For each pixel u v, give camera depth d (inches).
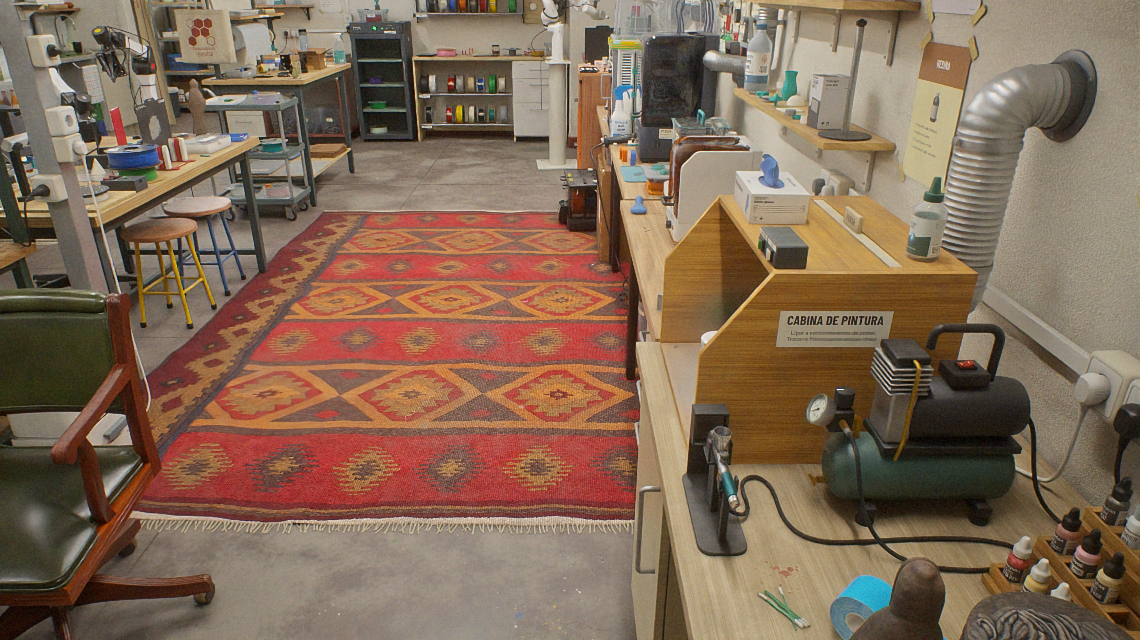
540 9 293.07
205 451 99.79
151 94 139.64
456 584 78.20
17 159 102.88
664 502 45.11
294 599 76.11
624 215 102.29
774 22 105.82
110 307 67.10
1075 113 44.84
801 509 43.39
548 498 91.08
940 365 41.05
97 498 61.55
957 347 44.03
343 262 168.47
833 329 43.49
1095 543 33.66
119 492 66.47
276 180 209.22
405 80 289.13
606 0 269.78
